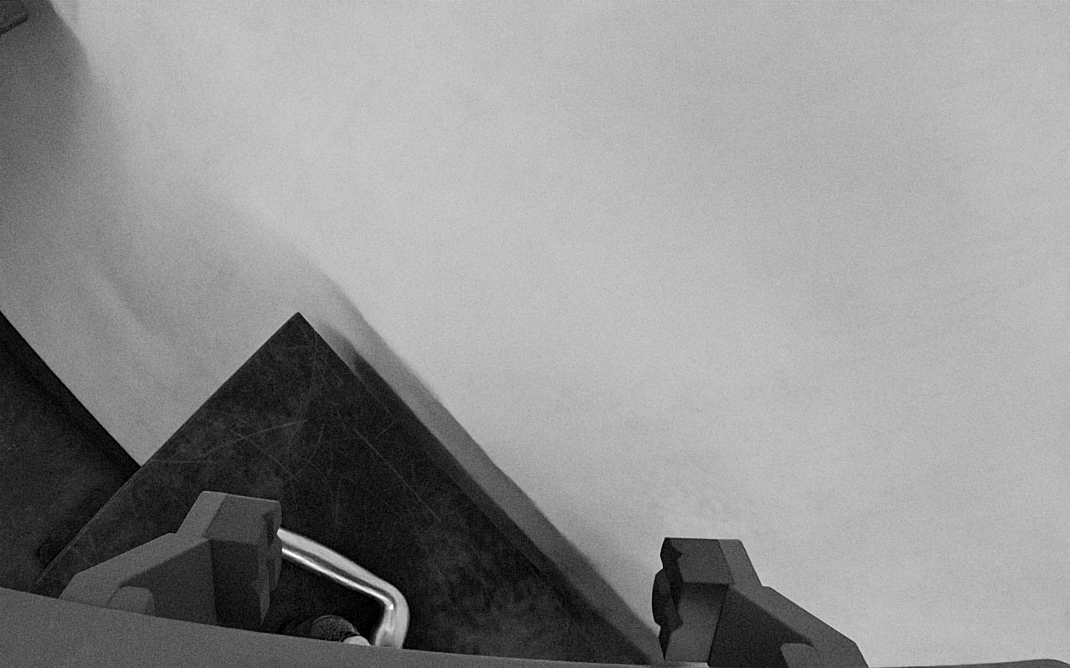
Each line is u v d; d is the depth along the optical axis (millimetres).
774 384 491
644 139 428
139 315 872
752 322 470
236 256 693
